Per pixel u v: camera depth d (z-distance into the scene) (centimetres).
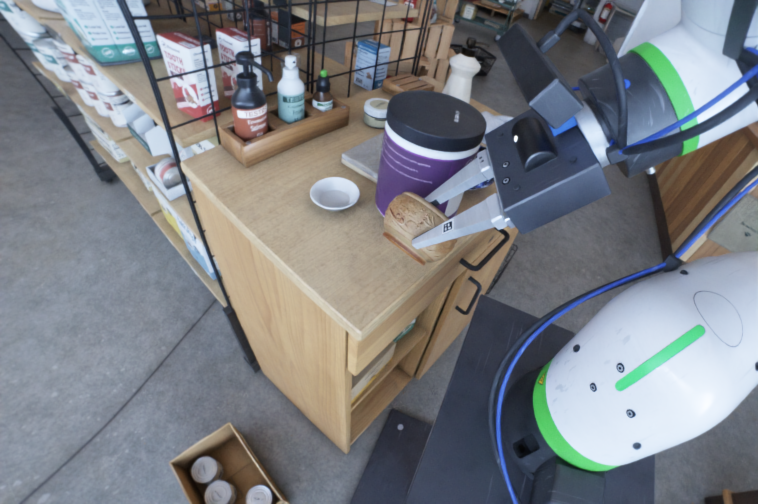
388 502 96.9
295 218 47.9
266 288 55.4
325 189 52.1
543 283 173.0
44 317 101.5
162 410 95.3
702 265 28.9
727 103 22.4
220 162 51.4
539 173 29.1
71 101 175.9
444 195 37.9
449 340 120.6
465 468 35.4
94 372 95.7
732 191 26.7
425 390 124.9
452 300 82.9
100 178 140.2
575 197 28.6
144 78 61.4
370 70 88.8
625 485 37.4
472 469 35.5
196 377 105.1
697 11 19.6
